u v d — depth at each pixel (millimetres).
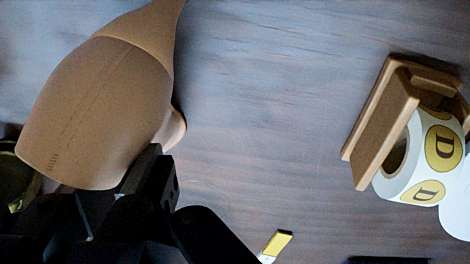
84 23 213
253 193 295
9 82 254
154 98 119
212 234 77
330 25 193
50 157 87
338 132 242
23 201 260
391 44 194
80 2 203
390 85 196
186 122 255
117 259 65
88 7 205
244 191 295
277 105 235
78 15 209
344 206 292
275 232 328
